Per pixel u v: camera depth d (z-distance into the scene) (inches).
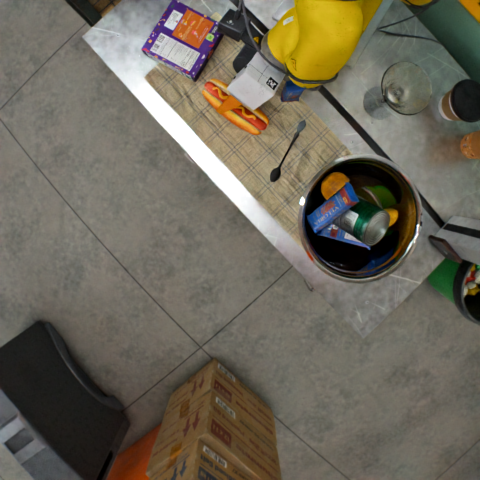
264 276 63.31
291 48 22.29
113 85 64.29
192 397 53.74
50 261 63.23
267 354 62.84
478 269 57.08
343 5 18.03
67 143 63.93
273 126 33.23
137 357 62.73
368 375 62.73
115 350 62.75
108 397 61.23
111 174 63.78
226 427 45.76
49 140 63.94
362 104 33.41
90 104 64.17
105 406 59.53
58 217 63.50
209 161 33.19
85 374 62.55
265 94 25.50
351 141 33.24
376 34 33.63
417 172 33.22
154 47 31.96
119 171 63.80
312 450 62.18
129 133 64.02
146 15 33.61
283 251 32.96
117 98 64.21
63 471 43.13
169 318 63.00
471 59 34.13
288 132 33.24
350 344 62.93
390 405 62.52
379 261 29.70
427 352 62.89
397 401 62.55
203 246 63.44
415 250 32.99
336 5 18.00
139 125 64.07
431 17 34.61
